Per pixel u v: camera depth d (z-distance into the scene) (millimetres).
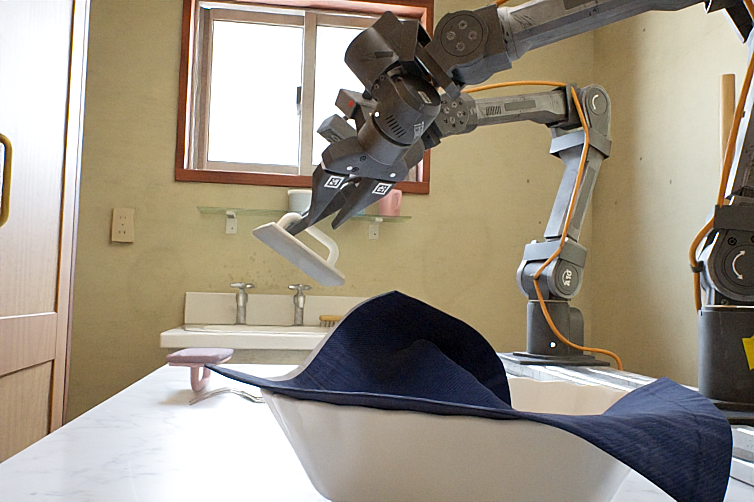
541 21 668
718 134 1562
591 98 1070
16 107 831
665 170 1768
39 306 942
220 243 1978
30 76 874
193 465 524
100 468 508
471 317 2082
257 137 2115
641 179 1881
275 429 671
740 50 1498
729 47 1535
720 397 596
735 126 584
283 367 1232
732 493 489
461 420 334
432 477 357
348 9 2123
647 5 663
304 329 1849
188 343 1505
